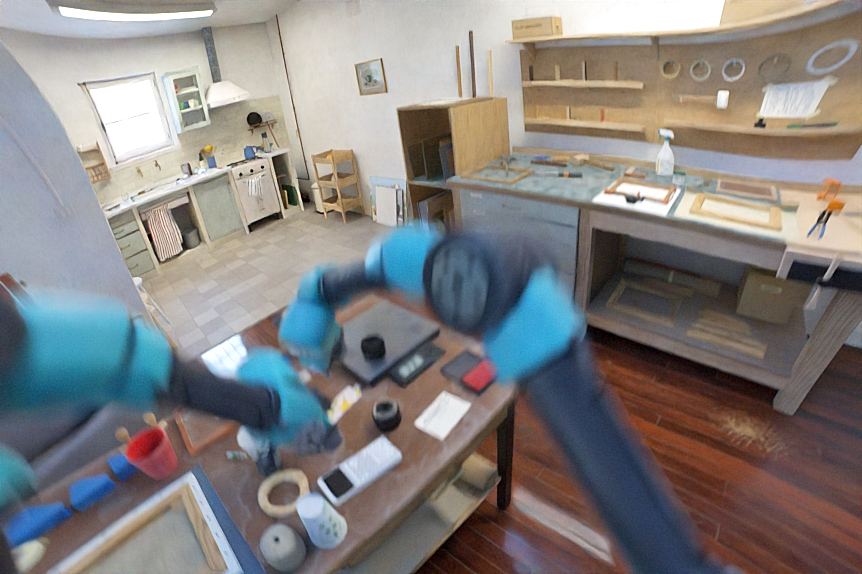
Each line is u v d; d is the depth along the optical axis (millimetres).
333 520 621
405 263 419
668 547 253
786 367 1403
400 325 1193
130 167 3759
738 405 1512
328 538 614
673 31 1587
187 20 3328
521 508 1330
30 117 1502
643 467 277
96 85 3326
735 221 1366
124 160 3760
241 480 768
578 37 1948
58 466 886
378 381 1020
